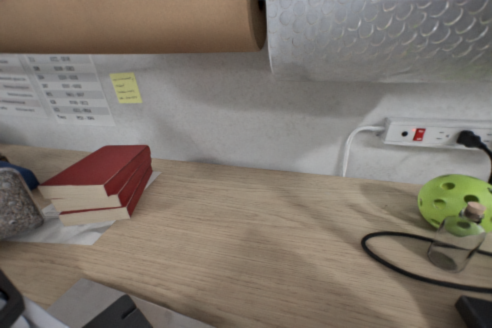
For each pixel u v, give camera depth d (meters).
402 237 0.347
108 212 0.384
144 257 0.321
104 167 0.414
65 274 0.300
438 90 0.414
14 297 0.107
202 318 0.246
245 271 0.298
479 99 0.407
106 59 0.543
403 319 0.243
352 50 0.199
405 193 0.453
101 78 0.571
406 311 0.250
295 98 0.481
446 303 0.258
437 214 0.330
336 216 0.394
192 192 0.469
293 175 0.527
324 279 0.285
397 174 0.507
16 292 0.109
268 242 0.343
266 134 0.537
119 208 0.385
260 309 0.253
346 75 0.236
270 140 0.542
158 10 0.235
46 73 0.602
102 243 0.347
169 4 0.228
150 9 0.236
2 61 0.617
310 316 0.246
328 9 0.176
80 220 0.381
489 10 0.159
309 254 0.321
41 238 0.360
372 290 0.272
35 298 0.273
